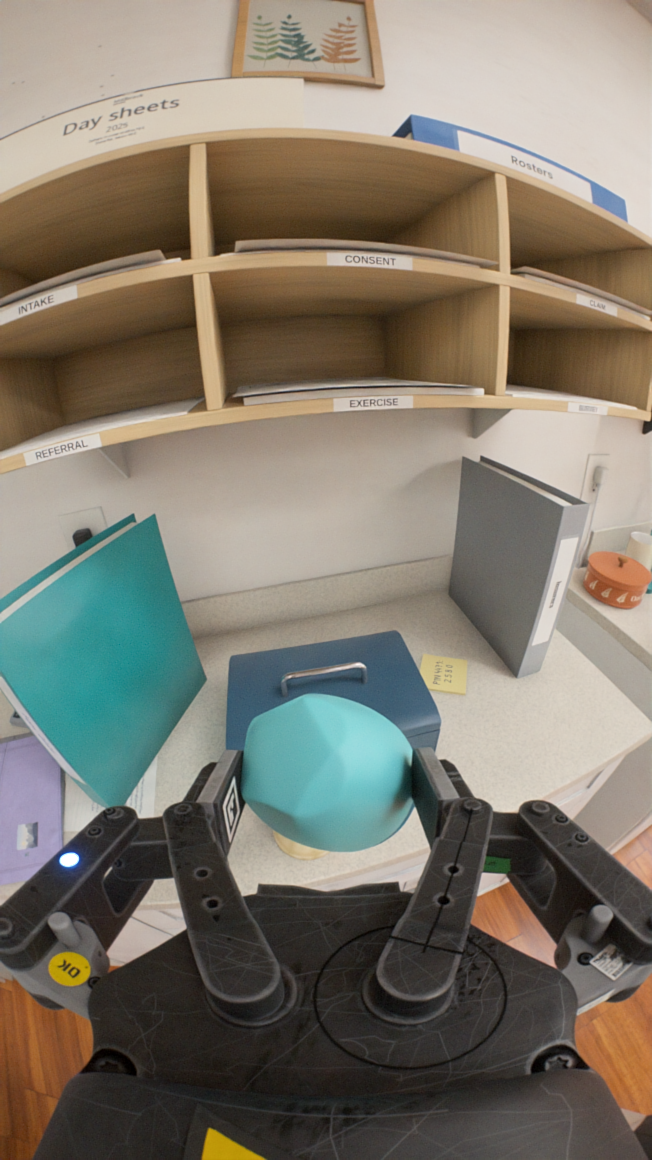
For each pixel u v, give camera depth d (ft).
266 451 1.882
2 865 0.899
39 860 0.979
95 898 0.186
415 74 0.838
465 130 0.605
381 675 1.556
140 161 0.490
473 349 1.076
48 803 1.213
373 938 0.169
